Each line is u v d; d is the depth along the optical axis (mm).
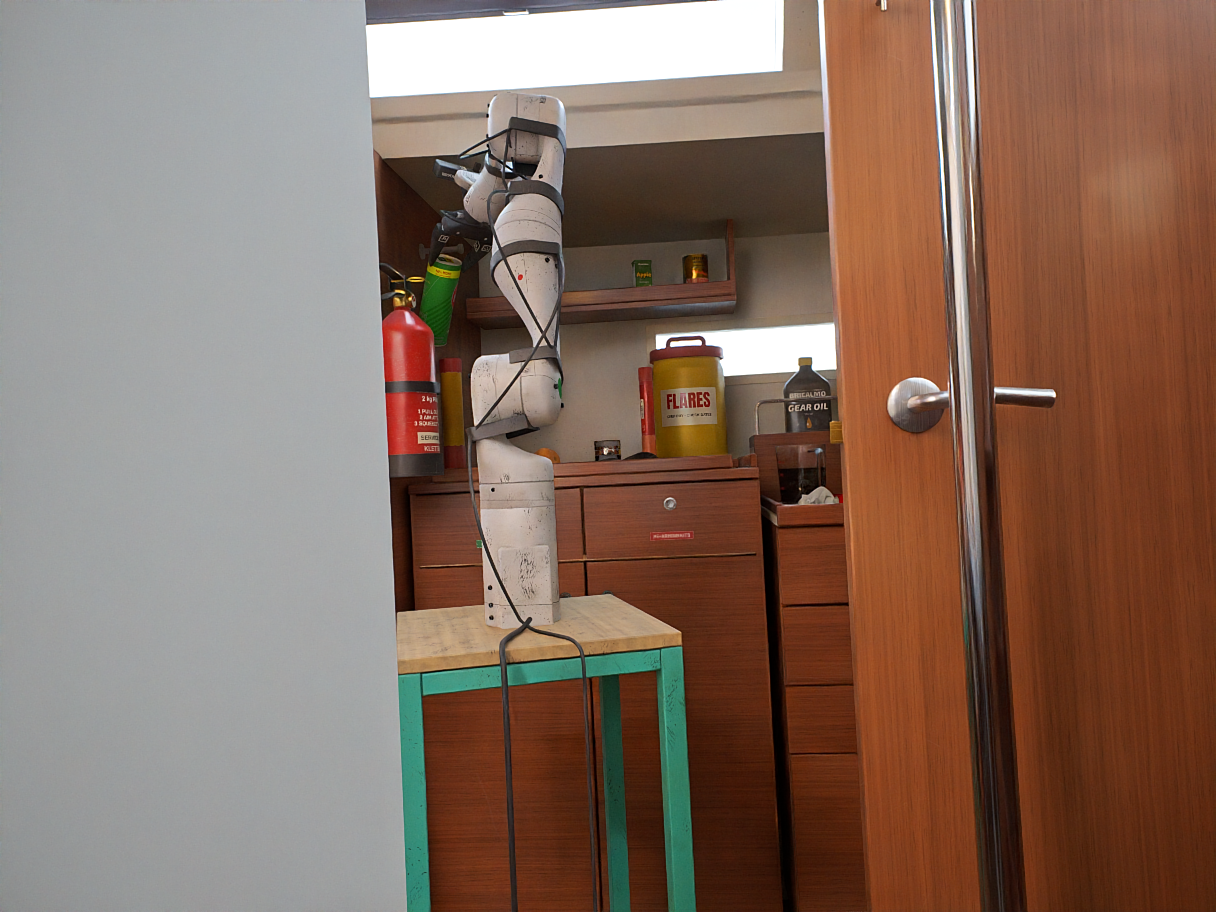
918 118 770
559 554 1724
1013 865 635
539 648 916
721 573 1693
